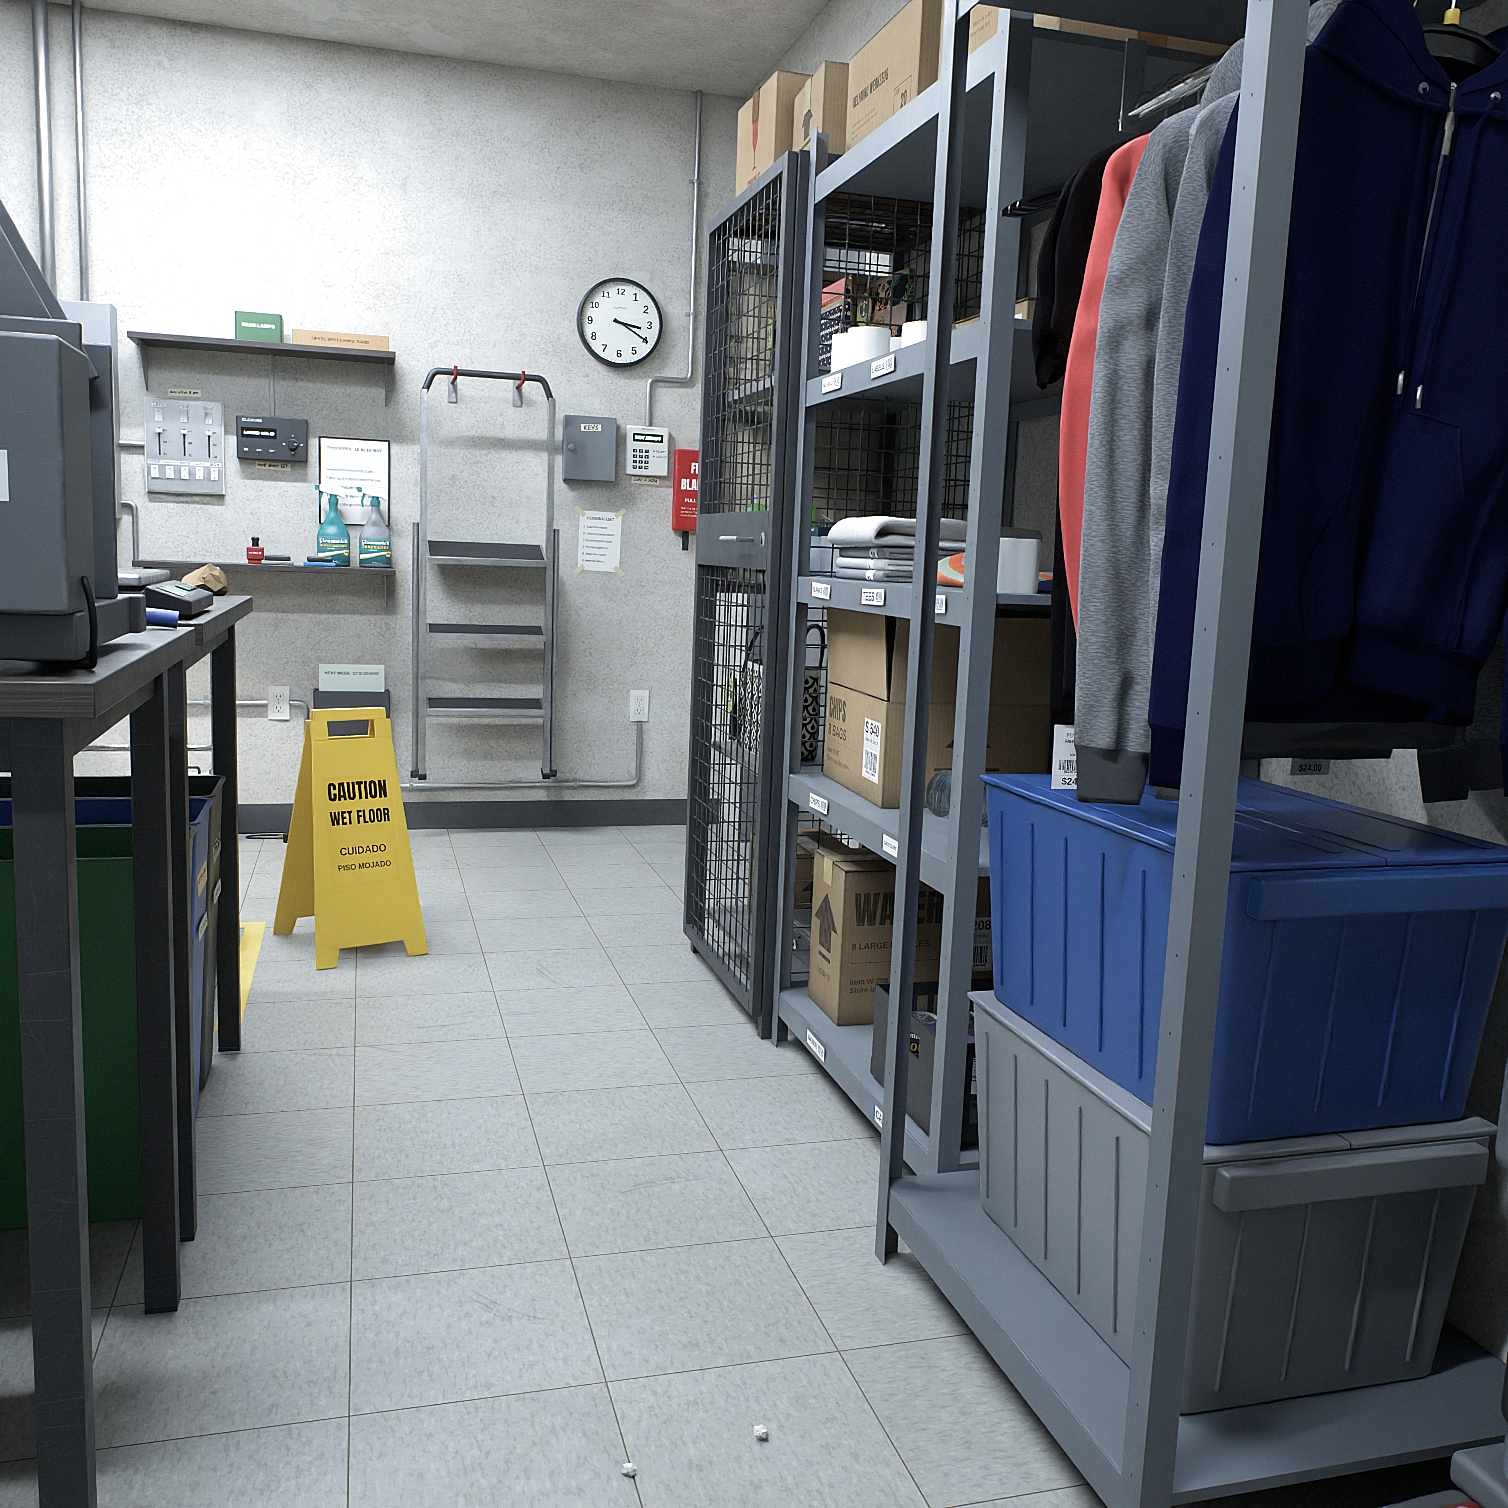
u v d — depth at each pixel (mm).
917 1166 2129
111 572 1358
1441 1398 1520
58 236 4259
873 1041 2373
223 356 4440
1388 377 1329
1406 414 1318
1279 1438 1438
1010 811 1780
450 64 4499
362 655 4701
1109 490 1401
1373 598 1330
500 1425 1594
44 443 1069
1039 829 1708
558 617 4868
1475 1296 1648
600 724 4968
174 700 1863
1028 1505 1496
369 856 3332
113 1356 1696
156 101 4279
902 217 3080
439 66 4490
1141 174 1371
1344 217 1266
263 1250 1961
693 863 3450
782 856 2802
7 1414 1578
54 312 1294
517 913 3797
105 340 4238
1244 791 1797
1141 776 1465
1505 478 1354
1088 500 1408
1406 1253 1503
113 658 1290
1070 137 2256
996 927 1846
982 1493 1512
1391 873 1395
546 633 4676
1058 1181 1683
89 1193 2005
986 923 2696
